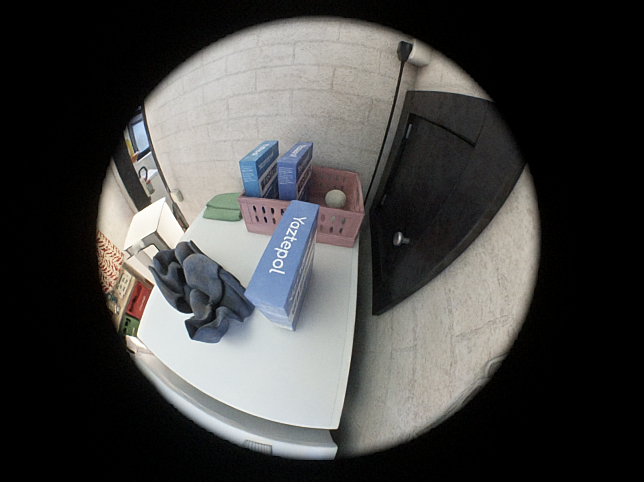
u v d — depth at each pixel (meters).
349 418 0.246
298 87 0.306
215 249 0.392
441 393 0.082
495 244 0.090
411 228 0.282
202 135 0.424
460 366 0.082
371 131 0.381
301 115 0.375
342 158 0.467
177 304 0.232
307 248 0.205
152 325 0.213
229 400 0.165
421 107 0.202
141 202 0.937
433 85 0.159
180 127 0.380
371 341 0.350
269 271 0.157
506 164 0.058
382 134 0.380
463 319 0.112
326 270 0.387
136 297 0.858
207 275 0.254
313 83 0.294
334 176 0.486
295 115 0.376
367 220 0.647
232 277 0.278
